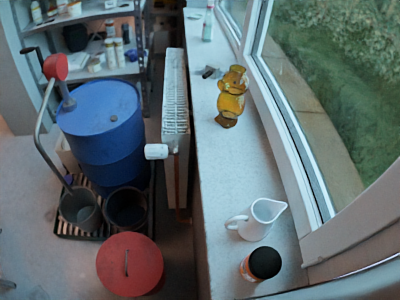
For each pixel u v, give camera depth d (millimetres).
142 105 1751
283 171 534
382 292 60
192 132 925
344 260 309
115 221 1122
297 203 461
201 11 1404
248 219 425
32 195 1305
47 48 1473
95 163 941
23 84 1229
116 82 1033
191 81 812
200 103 734
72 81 1437
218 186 549
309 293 175
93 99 948
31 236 1128
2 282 779
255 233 432
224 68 887
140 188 1269
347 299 82
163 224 1289
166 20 2300
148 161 1267
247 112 724
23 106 1382
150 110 1877
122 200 1163
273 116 591
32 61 1289
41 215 1228
